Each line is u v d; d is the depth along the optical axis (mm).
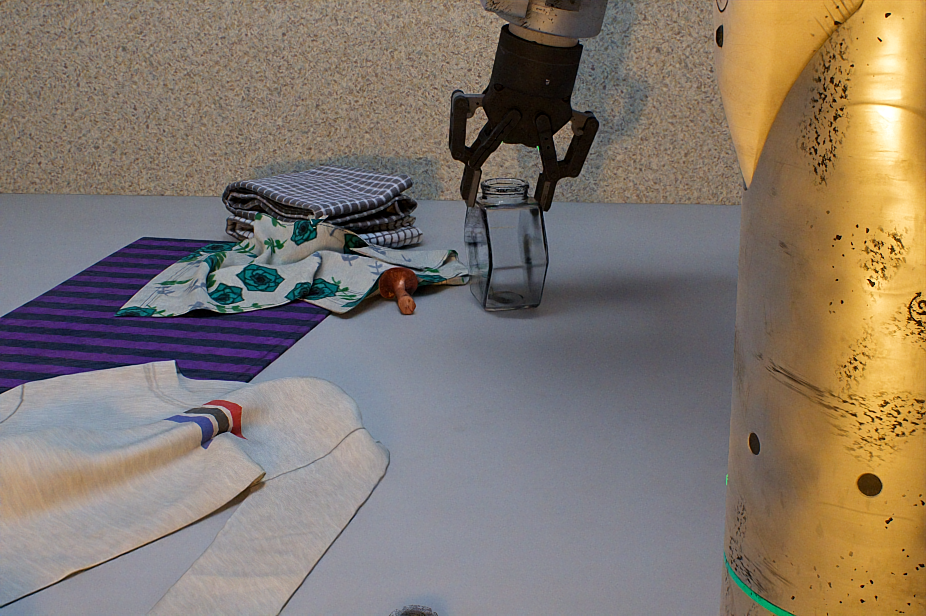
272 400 1021
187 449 948
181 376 1100
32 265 1445
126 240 1543
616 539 833
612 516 863
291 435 988
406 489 904
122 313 1261
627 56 1645
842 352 444
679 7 1622
